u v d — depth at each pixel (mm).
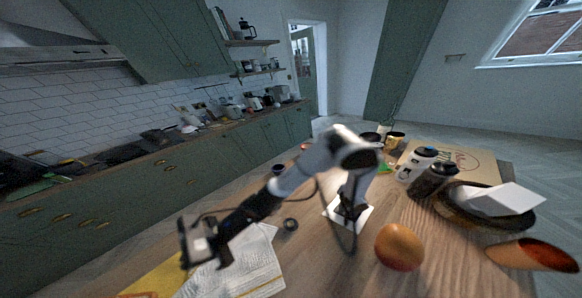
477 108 2221
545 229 1068
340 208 469
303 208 549
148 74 1067
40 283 1084
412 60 2019
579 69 1546
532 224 347
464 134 2271
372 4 2087
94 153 1250
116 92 1187
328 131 231
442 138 2244
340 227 472
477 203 392
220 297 342
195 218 285
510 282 325
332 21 2370
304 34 2575
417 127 2642
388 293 331
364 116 3135
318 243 439
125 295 366
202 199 1708
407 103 2730
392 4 1765
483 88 2040
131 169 1090
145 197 1242
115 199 1105
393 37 1971
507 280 328
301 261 404
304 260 405
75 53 761
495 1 1550
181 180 1386
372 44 2410
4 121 931
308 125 2416
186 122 1632
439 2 1564
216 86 1664
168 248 476
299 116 2140
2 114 917
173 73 1156
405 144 839
